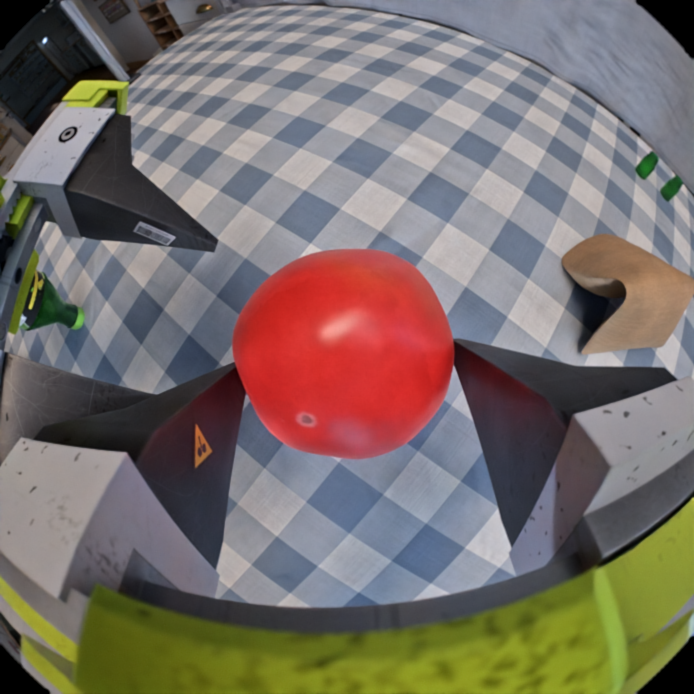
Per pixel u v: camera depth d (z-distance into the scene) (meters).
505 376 0.060
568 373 0.053
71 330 0.298
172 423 0.054
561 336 0.233
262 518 0.238
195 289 0.279
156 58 0.426
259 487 0.242
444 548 0.216
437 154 0.275
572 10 0.127
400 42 0.322
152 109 0.360
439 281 0.253
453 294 0.250
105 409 0.074
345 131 0.292
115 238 0.098
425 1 0.293
